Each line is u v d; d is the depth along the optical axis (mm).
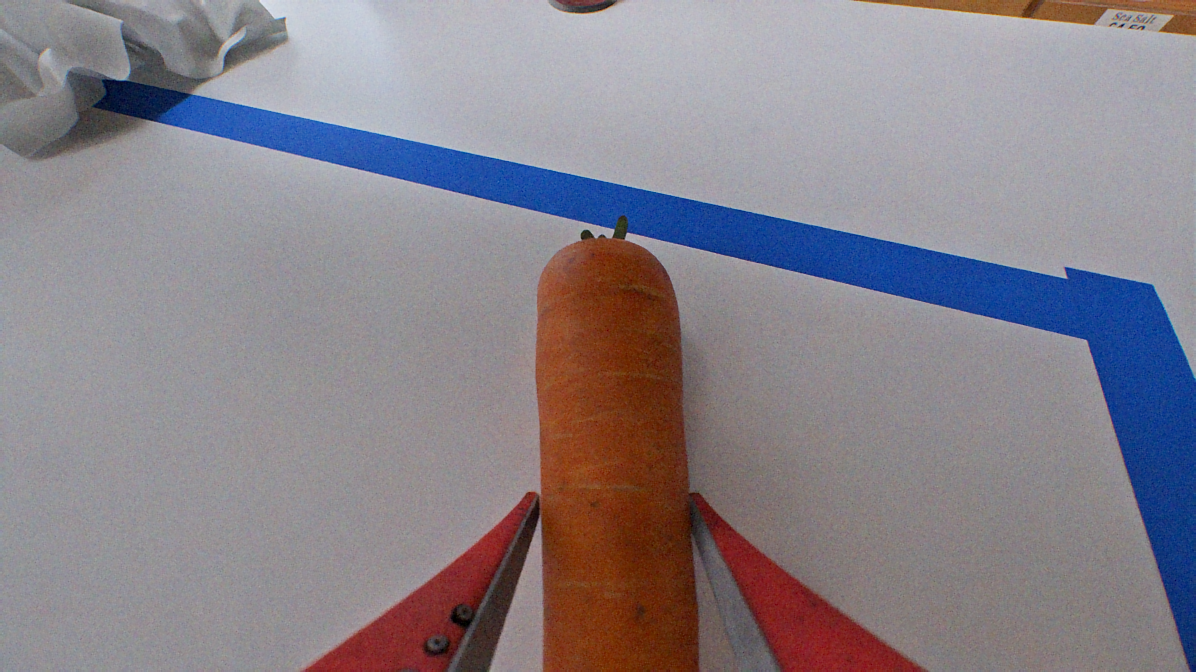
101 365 202
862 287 216
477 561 97
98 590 151
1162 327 199
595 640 104
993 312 206
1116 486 161
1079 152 271
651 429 126
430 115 313
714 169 271
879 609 142
